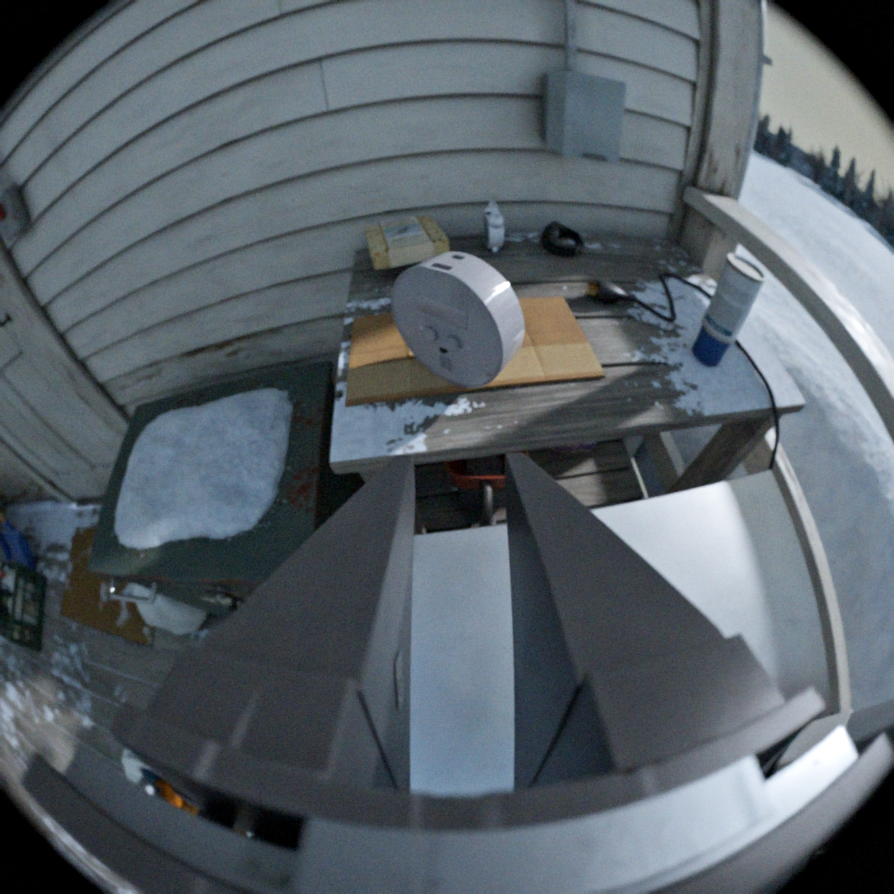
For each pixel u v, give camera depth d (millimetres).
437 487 963
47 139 183
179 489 545
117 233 444
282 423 629
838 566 458
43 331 515
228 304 672
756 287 277
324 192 515
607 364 406
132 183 375
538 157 493
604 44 281
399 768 56
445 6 246
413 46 312
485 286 289
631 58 293
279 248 590
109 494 585
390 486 89
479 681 232
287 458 600
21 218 265
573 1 205
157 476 567
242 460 573
